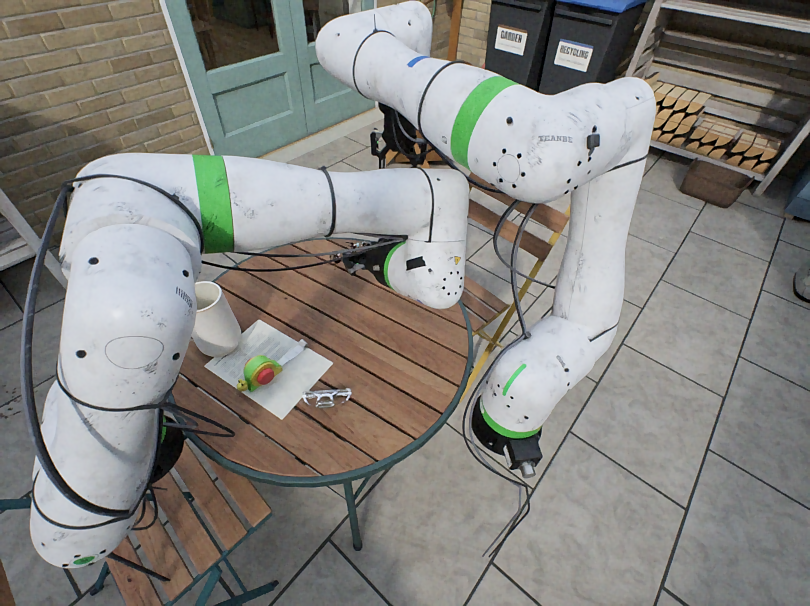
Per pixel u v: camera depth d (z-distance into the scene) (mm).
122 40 2130
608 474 1556
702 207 2828
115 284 334
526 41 3212
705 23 2952
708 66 3069
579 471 1560
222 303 904
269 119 3025
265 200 504
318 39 709
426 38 762
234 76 2665
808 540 1421
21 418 1641
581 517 1450
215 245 509
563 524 1433
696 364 1917
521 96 496
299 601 1264
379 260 782
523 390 693
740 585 1325
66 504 468
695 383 1849
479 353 1924
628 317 2109
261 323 1070
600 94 513
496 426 805
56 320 1986
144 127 2409
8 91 1900
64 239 380
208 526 1397
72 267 368
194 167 476
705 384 1843
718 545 1403
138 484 516
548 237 2547
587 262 706
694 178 2830
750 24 2810
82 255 366
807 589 1322
